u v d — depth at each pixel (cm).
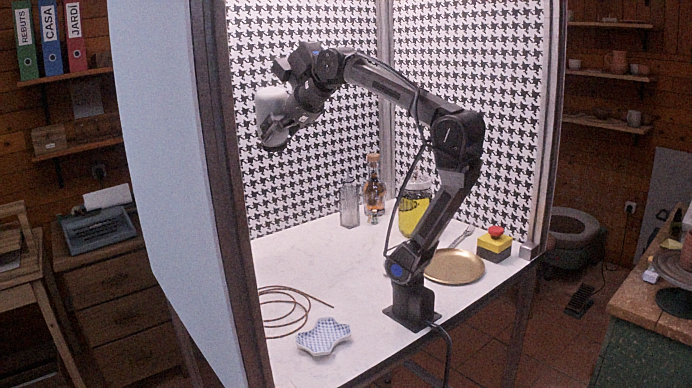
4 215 128.3
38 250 143.3
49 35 135.7
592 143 255.6
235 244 48.6
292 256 110.5
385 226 126.8
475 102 112.9
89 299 142.6
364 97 134.6
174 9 40.0
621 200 247.9
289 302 89.9
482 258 104.5
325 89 81.7
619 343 95.9
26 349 159.5
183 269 65.1
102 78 177.7
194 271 58.4
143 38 54.3
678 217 124.0
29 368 174.9
